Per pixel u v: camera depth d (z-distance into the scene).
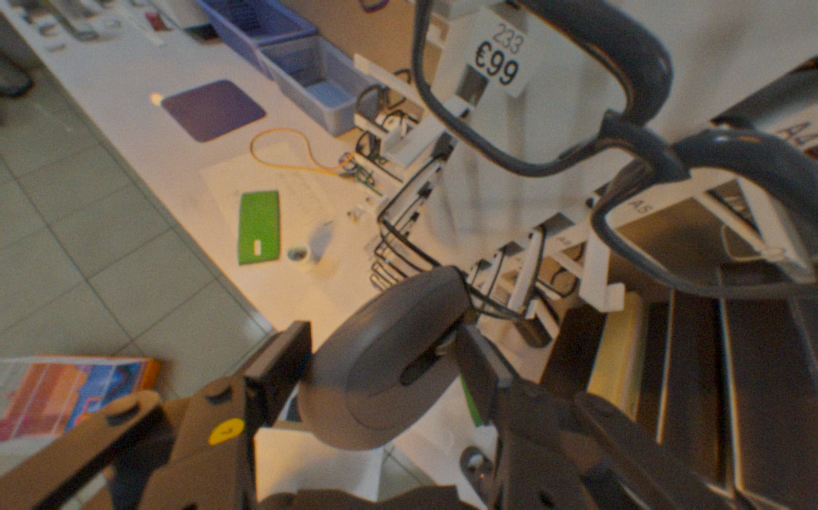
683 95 0.082
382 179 0.519
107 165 1.122
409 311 0.075
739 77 0.070
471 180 0.185
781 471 0.122
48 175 1.022
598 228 0.058
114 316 0.891
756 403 0.150
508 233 0.209
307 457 0.414
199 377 0.893
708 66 0.072
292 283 0.380
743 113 0.098
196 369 0.901
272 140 0.486
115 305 0.905
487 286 0.219
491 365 0.069
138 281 0.964
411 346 0.074
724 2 0.061
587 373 0.341
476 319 0.123
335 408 0.068
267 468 0.392
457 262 0.312
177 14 0.484
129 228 1.036
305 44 0.521
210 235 0.374
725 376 0.203
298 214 0.432
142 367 0.767
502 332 0.443
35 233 0.916
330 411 0.068
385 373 0.069
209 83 0.502
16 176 0.979
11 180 0.968
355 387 0.067
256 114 0.499
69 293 0.873
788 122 0.070
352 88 0.576
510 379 0.064
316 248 0.415
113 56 0.469
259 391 0.057
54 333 0.810
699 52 0.071
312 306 0.374
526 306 0.144
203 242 0.367
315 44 0.538
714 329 0.227
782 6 0.055
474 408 0.366
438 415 0.355
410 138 0.108
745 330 0.183
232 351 0.963
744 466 0.135
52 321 0.822
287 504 0.363
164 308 0.953
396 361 0.071
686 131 0.089
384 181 0.518
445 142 0.285
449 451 0.338
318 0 0.494
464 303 0.105
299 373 0.081
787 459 0.123
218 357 0.939
